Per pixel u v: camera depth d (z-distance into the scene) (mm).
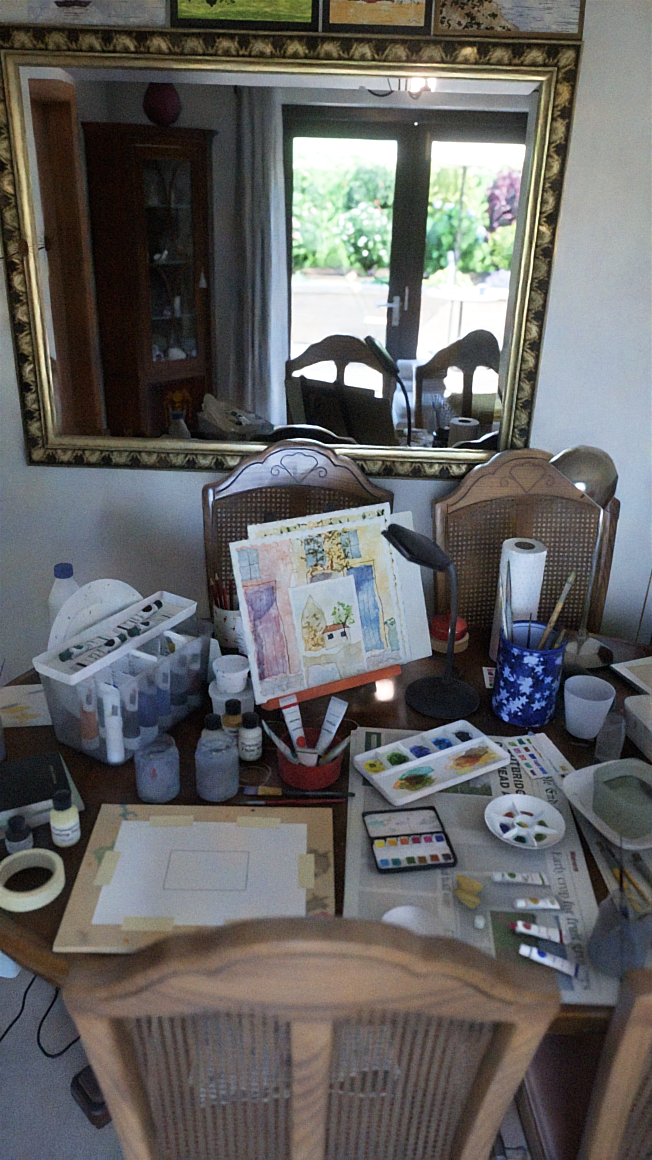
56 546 2426
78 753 1546
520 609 1813
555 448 2272
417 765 1535
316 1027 825
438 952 780
